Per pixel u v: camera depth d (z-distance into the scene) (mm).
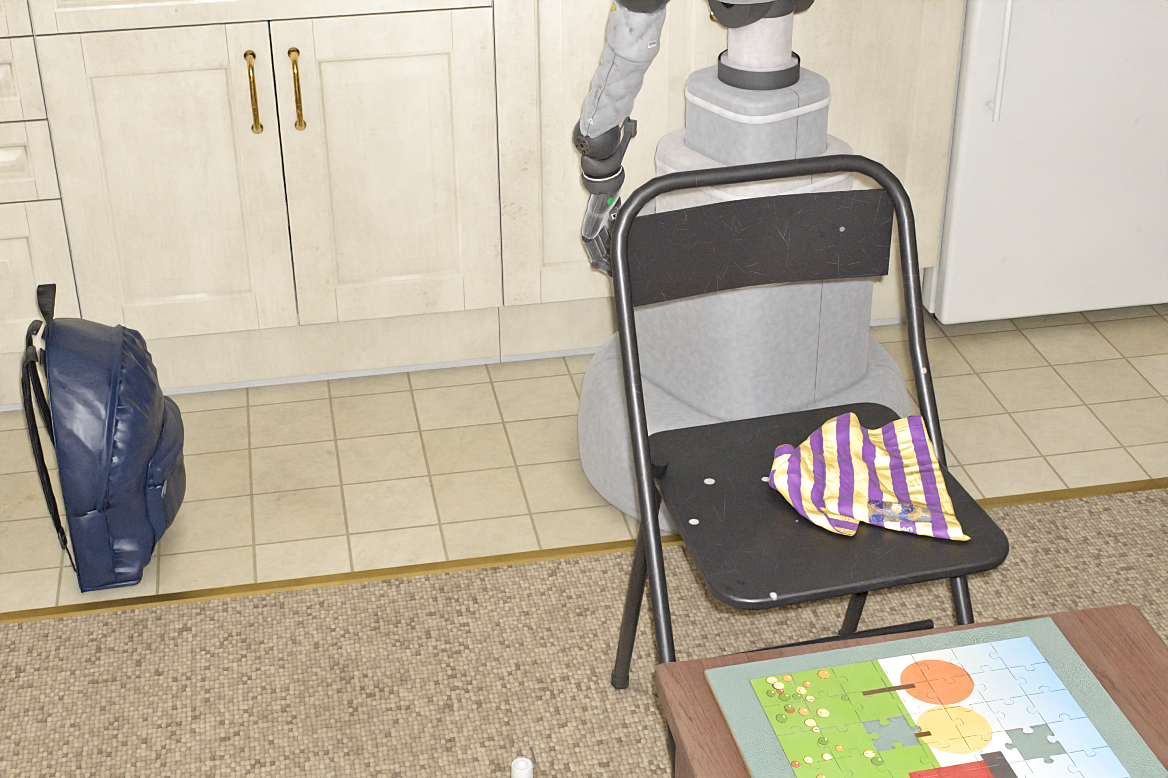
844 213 2189
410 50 2930
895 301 3436
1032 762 1682
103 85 2865
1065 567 2729
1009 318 3387
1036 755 1694
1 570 2742
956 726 1728
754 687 1783
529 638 2581
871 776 1666
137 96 2880
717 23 3011
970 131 3164
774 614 2628
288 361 3244
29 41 2801
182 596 2673
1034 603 2648
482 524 2846
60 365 2574
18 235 2957
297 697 2466
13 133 2869
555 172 3094
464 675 2507
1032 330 3430
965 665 1812
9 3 2766
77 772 2333
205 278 3063
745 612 2633
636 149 3099
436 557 2765
